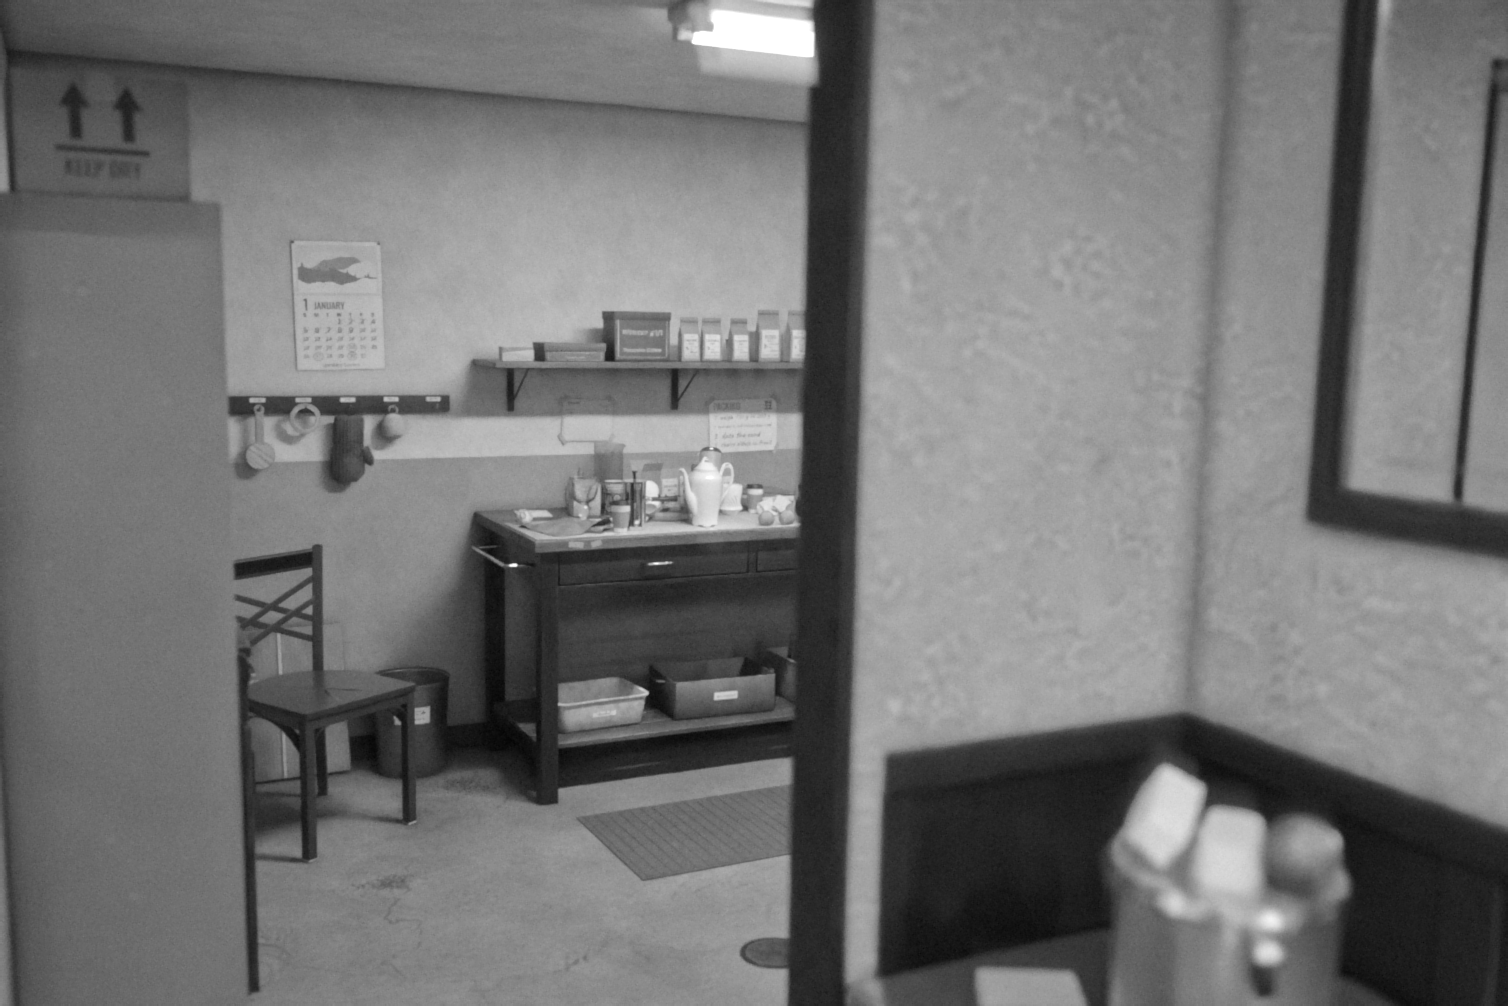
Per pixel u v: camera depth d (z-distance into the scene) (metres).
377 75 4.586
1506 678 1.571
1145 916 1.369
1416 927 1.685
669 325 5.073
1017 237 1.791
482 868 4.071
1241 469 1.915
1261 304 1.870
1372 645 1.733
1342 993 1.714
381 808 4.549
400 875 4.009
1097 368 1.878
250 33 3.934
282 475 4.789
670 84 4.649
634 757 5.129
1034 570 1.877
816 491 1.794
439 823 4.425
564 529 4.608
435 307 4.944
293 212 4.690
